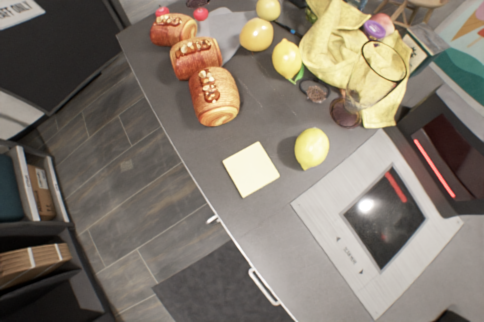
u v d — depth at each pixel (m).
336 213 0.392
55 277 0.867
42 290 0.905
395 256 0.358
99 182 1.355
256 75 0.484
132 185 1.347
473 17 1.090
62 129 1.495
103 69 1.659
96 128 1.481
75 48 1.191
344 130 0.441
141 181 1.354
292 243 0.379
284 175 0.417
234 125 0.449
